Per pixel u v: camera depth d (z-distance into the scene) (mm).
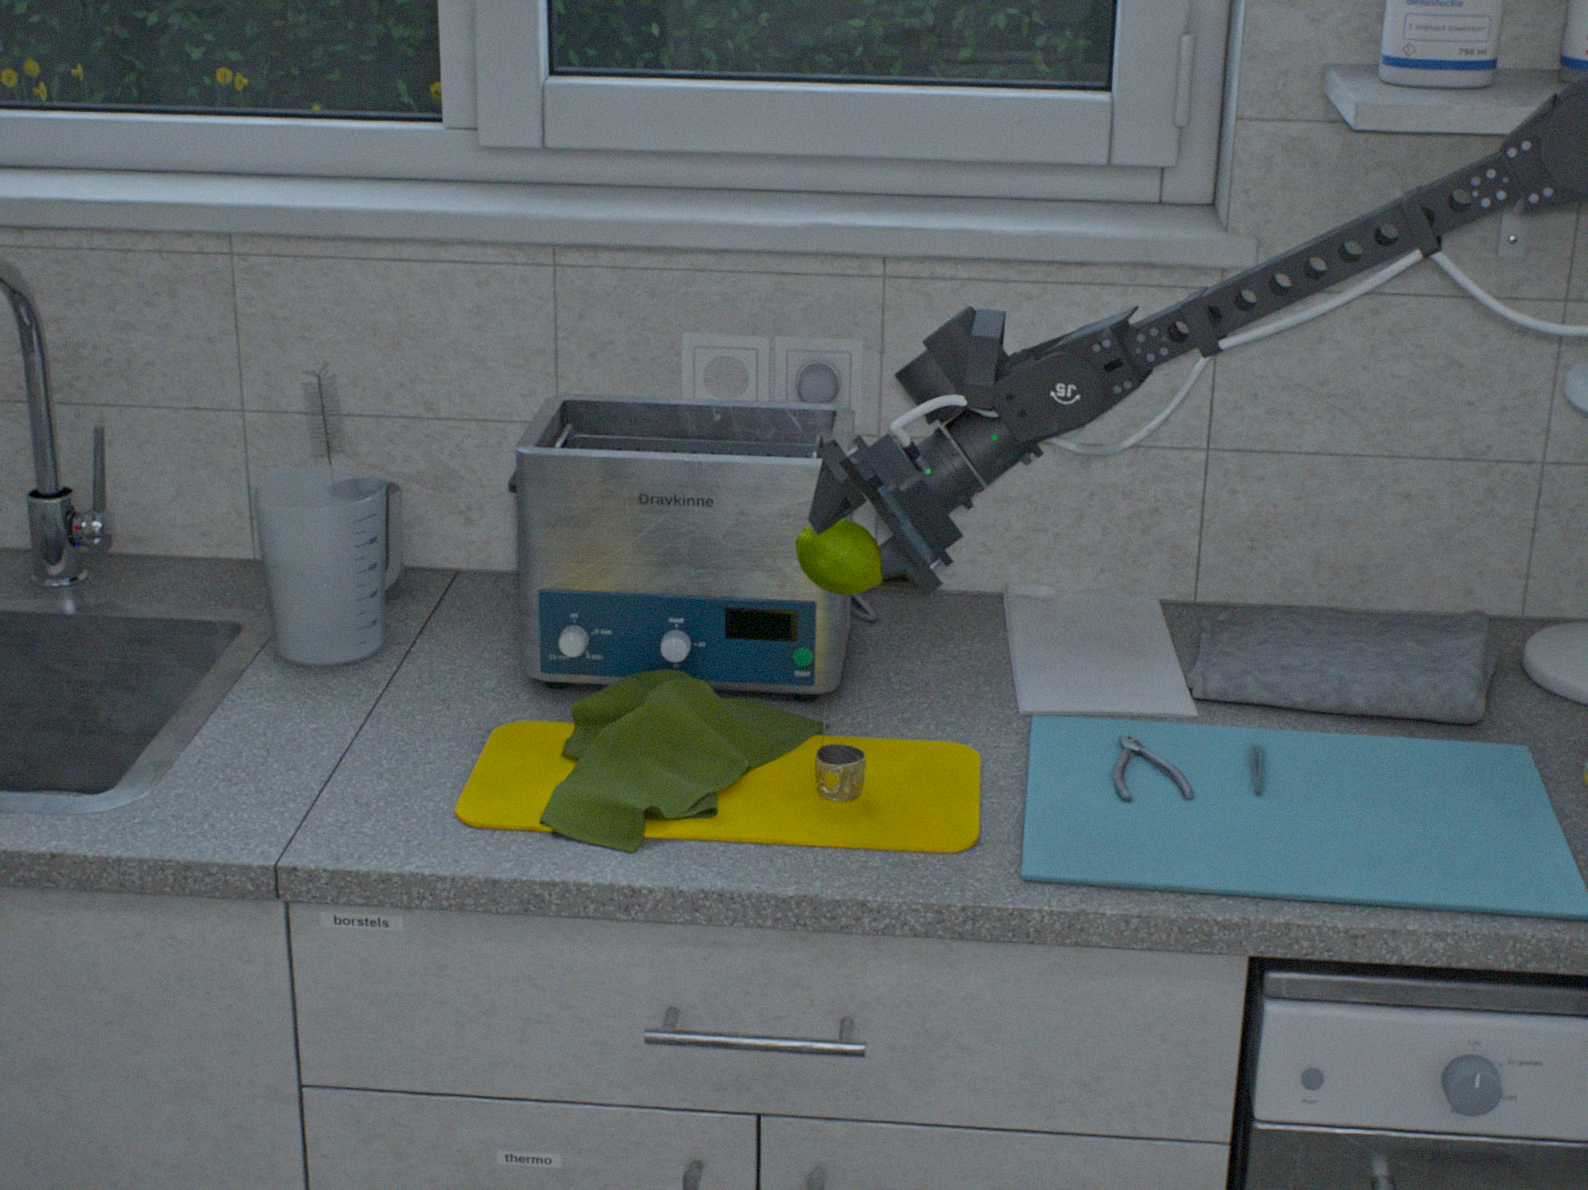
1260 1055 1669
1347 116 1836
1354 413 2094
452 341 2144
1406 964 1618
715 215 2083
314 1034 1742
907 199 2159
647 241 2081
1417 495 2117
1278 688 1946
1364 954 1618
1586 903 1631
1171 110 2100
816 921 1646
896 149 2135
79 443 2214
